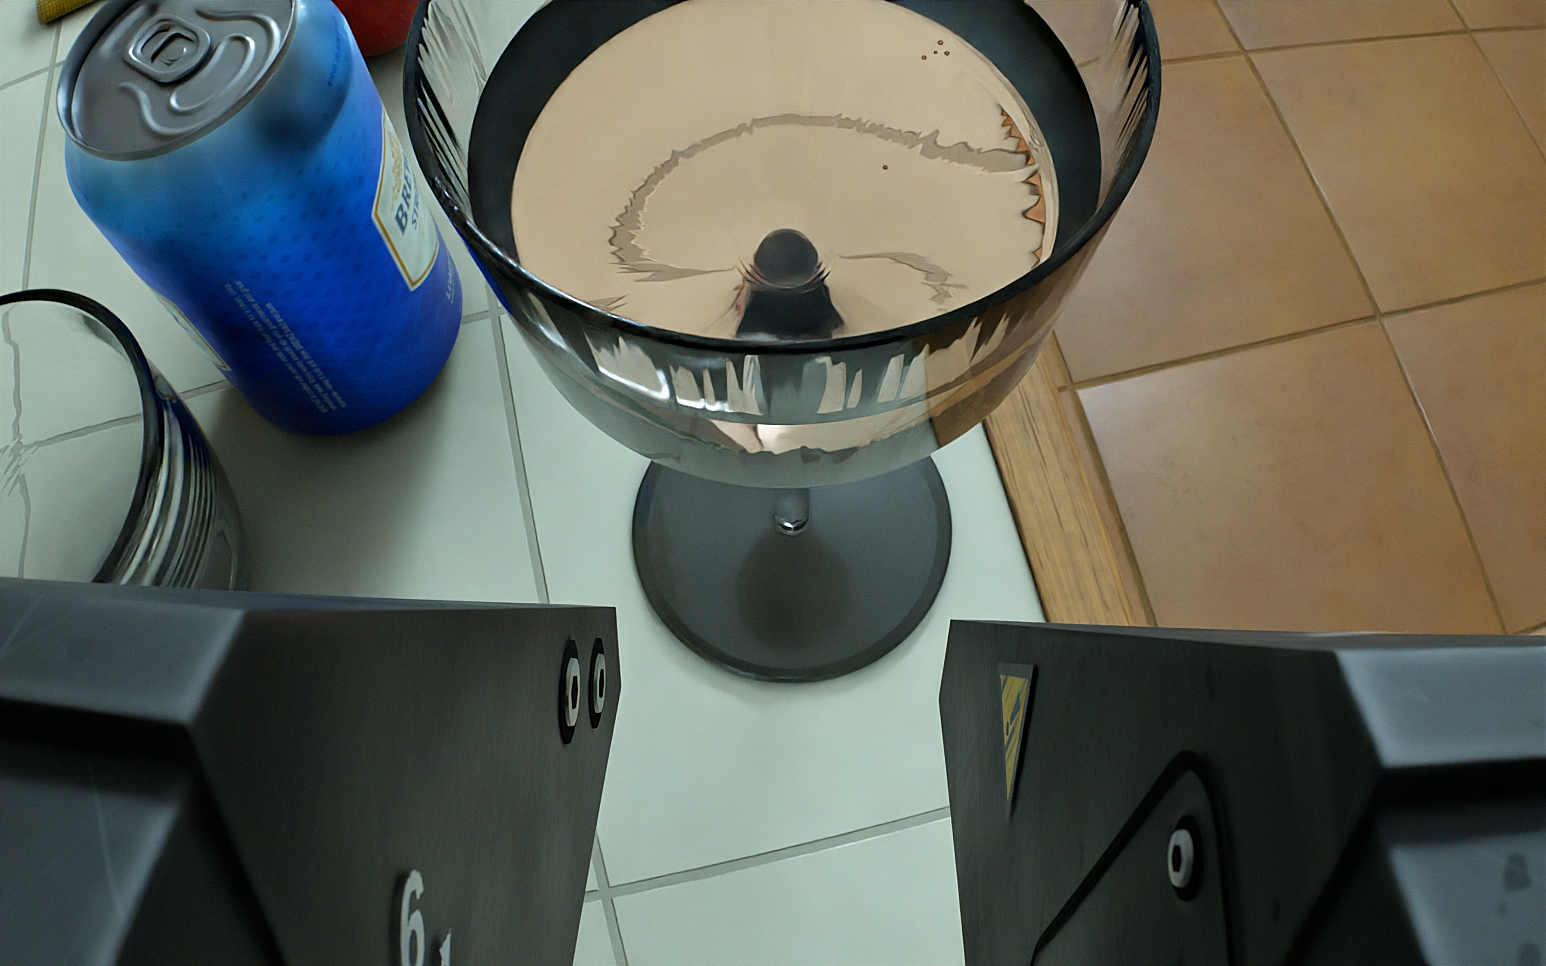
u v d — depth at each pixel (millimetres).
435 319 290
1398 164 1386
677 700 281
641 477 301
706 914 263
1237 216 1355
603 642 115
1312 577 1194
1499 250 1340
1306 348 1291
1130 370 1284
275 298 237
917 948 259
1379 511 1219
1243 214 1356
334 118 216
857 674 282
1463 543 1202
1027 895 78
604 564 293
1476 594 1181
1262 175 1377
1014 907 81
